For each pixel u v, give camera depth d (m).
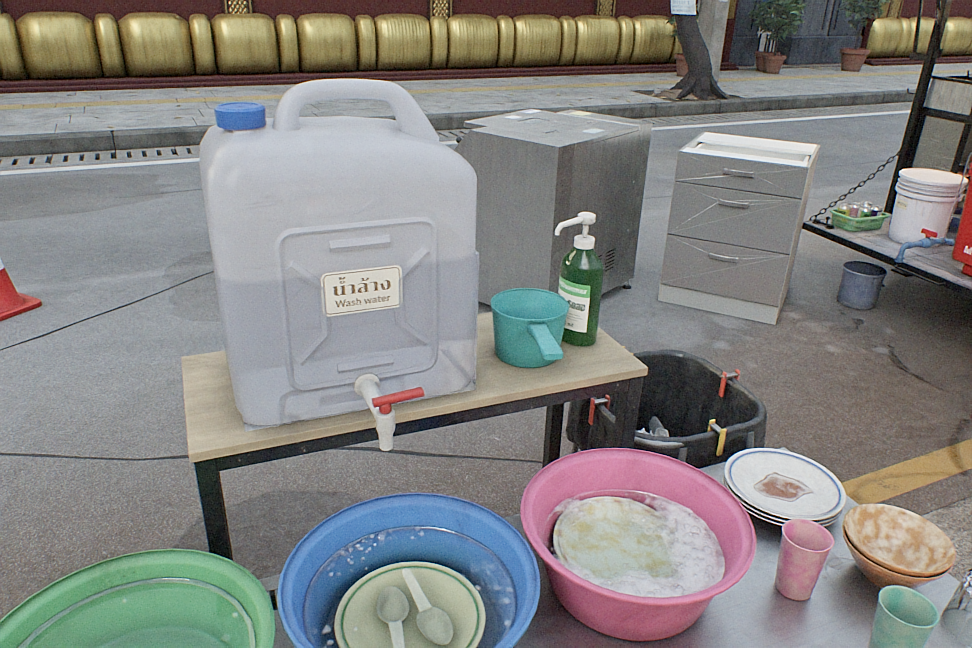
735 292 3.733
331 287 0.987
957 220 4.053
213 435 1.035
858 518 1.202
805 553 1.074
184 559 0.994
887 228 4.039
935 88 3.996
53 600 0.930
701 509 1.177
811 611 1.103
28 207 5.112
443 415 1.137
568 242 3.435
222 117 0.956
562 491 1.206
